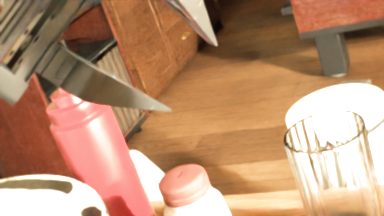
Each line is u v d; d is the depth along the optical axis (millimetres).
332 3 3128
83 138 490
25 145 2954
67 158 505
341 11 3133
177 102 3818
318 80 3430
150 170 1304
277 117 3174
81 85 325
